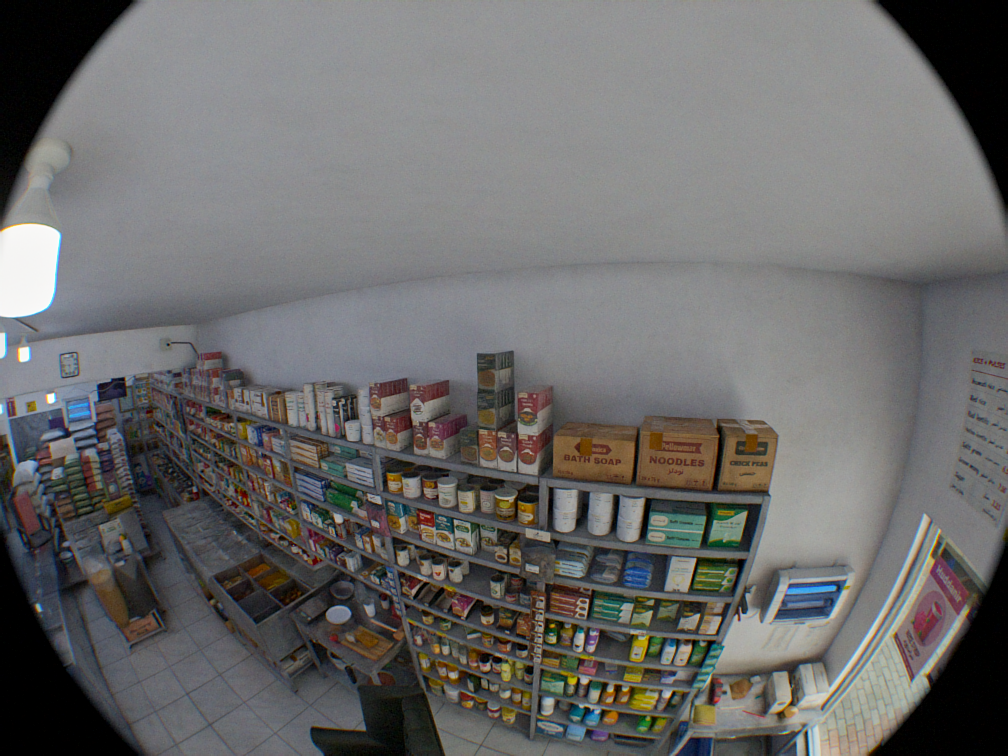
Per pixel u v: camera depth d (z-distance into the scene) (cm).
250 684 176.7
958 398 58.3
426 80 29.9
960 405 56.6
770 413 127.2
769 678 116.7
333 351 228.3
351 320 217.4
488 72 29.3
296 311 243.2
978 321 43.8
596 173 57.0
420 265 147.9
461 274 179.1
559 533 141.0
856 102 17.9
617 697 142.4
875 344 100.1
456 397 190.5
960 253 36.1
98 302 95.5
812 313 113.9
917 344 87.5
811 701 85.4
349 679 202.3
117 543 205.1
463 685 190.3
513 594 157.0
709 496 113.9
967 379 52.5
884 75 11.0
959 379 58.0
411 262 139.8
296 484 223.5
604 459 131.4
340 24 18.5
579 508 151.8
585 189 65.3
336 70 25.2
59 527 206.7
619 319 151.1
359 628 199.3
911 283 85.4
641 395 151.2
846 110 20.4
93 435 328.4
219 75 19.0
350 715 178.1
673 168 51.1
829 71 15.9
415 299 194.0
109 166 22.1
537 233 101.5
